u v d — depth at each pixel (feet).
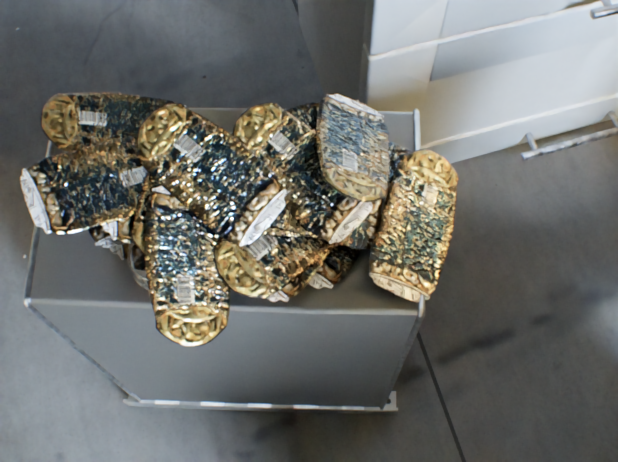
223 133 2.246
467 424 3.847
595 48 3.663
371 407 3.770
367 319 2.359
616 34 3.550
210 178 2.219
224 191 2.220
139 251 2.269
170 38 4.693
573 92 4.037
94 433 3.829
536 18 3.247
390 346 2.658
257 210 2.224
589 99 4.175
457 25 3.112
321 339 2.591
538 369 3.947
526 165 4.374
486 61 3.442
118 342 2.717
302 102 4.522
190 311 2.116
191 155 2.224
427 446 3.808
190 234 2.190
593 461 3.771
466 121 3.984
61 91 4.560
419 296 2.302
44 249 2.370
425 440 3.819
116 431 3.834
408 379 3.932
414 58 3.249
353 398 3.566
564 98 4.072
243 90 4.553
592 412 3.862
